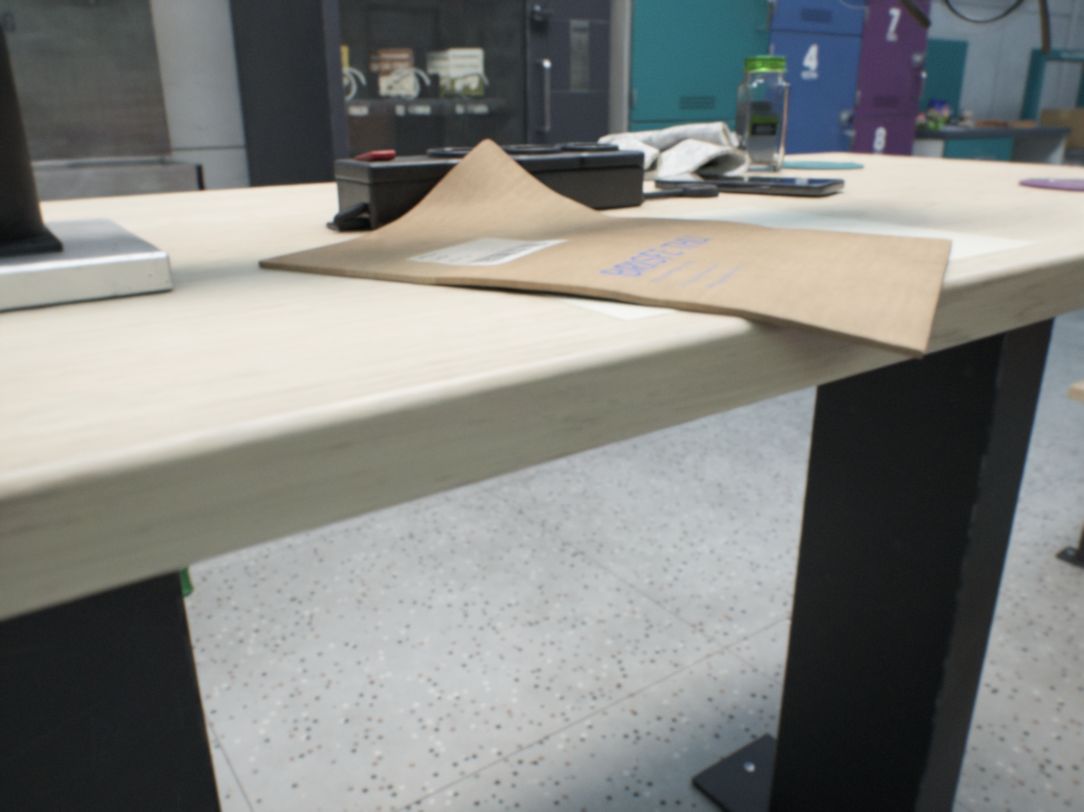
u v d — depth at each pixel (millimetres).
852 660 1081
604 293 330
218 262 422
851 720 1102
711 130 864
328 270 387
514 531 2152
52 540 189
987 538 939
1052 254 433
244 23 2351
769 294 326
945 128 3761
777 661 1646
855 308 317
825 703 1133
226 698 1552
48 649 390
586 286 333
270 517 218
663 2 2537
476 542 2100
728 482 2418
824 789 1166
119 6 2245
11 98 353
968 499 906
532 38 2231
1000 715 1493
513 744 1438
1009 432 897
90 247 365
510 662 1650
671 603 1839
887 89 3249
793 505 2279
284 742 1444
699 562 2002
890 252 416
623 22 2515
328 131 2017
